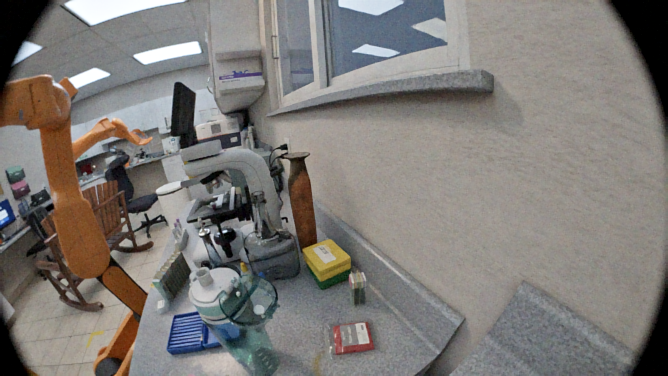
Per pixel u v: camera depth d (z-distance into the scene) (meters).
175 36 1.862
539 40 0.096
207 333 0.344
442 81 0.187
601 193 0.087
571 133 0.103
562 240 0.127
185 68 3.241
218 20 0.836
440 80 0.189
